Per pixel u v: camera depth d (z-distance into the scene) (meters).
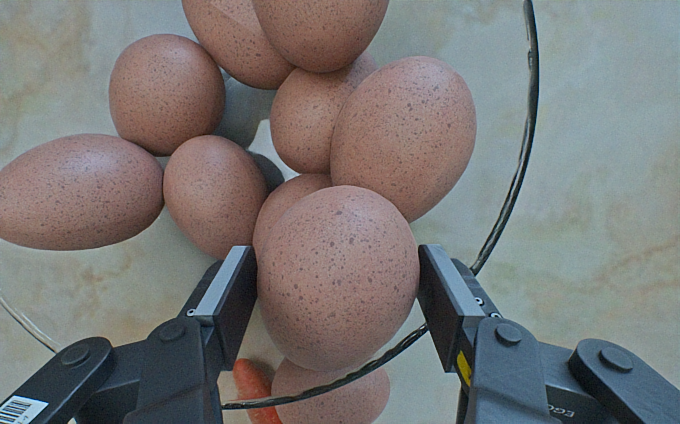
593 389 0.058
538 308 0.209
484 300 0.083
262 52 0.150
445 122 0.100
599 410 0.058
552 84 0.198
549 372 0.063
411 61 0.107
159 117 0.154
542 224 0.205
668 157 0.194
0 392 0.260
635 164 0.196
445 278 0.086
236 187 0.156
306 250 0.085
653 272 0.200
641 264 0.200
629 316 0.203
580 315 0.207
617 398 0.053
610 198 0.199
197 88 0.155
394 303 0.087
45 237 0.127
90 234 0.137
